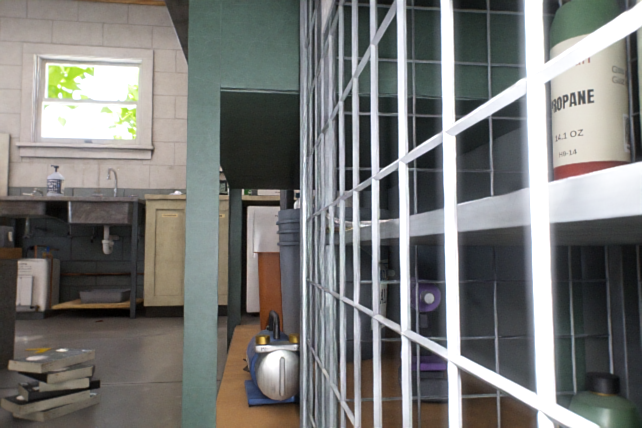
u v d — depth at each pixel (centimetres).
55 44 427.3
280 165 132.8
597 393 54.8
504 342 106.3
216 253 69.2
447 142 16.9
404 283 21.7
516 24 77.2
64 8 430.2
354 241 32.3
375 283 26.9
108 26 433.6
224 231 375.0
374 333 26.8
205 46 71.1
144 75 432.7
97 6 433.7
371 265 122.4
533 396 11.7
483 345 116.0
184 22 80.7
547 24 77.7
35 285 373.3
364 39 74.1
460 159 129.6
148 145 428.9
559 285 74.9
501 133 97.3
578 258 75.6
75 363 156.1
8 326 214.1
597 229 18.7
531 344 96.0
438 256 144.6
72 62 436.2
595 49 9.7
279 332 88.2
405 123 22.2
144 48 436.1
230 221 182.1
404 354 21.5
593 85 53.3
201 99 70.5
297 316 122.7
